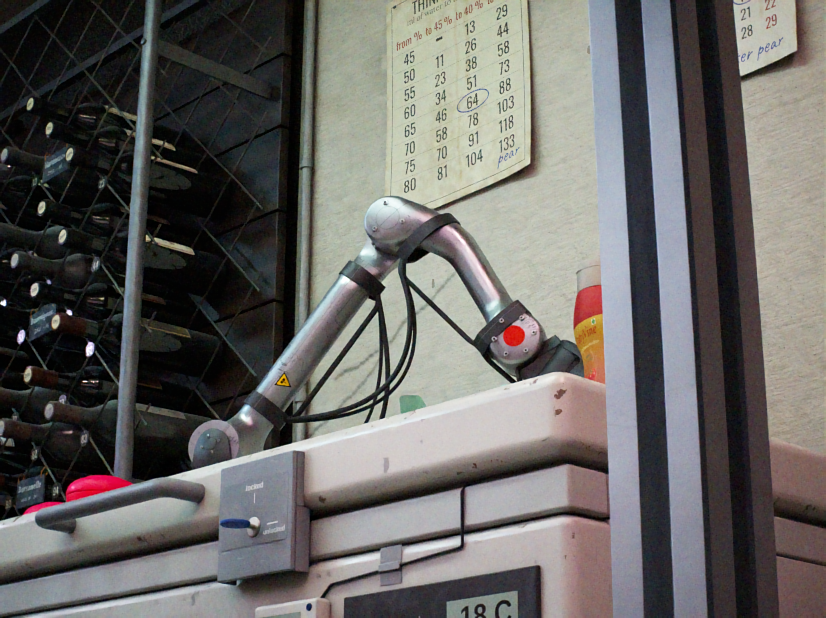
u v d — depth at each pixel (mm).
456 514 1302
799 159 1973
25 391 2635
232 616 1475
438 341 2364
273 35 2769
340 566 1387
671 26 599
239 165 2746
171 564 1561
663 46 600
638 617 545
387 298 2467
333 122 2669
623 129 605
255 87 2705
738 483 560
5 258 2824
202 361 2613
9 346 3020
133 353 2380
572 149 2262
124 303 2411
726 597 532
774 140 2007
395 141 2532
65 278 2654
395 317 2444
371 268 2018
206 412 2644
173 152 2764
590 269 1547
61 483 2480
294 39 2808
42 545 1719
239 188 2729
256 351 2586
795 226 1954
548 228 2259
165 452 2539
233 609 1476
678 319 564
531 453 1253
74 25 3411
